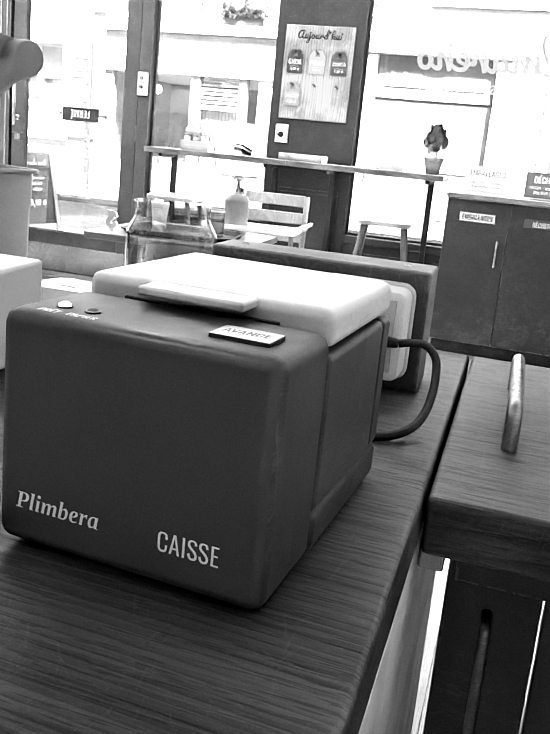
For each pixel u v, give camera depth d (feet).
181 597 1.223
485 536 1.653
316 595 1.264
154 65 18.701
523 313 15.221
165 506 1.190
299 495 1.247
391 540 1.470
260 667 1.077
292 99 17.604
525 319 15.229
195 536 1.179
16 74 4.814
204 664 1.072
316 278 1.592
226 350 1.123
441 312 15.690
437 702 3.091
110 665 1.052
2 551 1.304
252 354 1.112
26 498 1.287
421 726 5.324
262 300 1.336
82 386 1.210
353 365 1.433
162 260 1.631
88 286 11.319
